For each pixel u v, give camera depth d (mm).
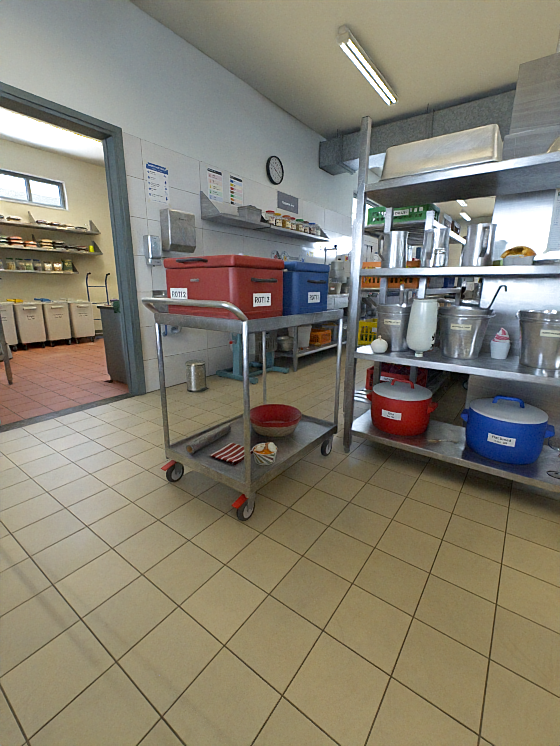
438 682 859
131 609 1044
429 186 1575
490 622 1014
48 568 1191
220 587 1122
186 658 908
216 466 1542
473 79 3410
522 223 1743
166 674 871
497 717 790
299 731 762
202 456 1631
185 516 1464
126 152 2646
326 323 5351
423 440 1844
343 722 778
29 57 2095
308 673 876
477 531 1390
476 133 1443
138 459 1936
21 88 2086
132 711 795
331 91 3644
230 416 2580
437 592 1111
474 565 1220
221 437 1835
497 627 999
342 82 3481
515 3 2493
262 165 3878
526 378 1430
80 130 2459
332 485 1701
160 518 1452
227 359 3889
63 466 1854
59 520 1432
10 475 1763
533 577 1172
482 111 3619
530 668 892
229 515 1475
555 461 1634
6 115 4039
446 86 3534
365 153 1636
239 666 891
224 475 1439
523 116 1663
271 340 3649
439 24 2699
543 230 1700
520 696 831
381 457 1983
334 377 3702
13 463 1885
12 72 2042
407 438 1867
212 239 3456
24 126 4525
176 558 1239
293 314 1590
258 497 1599
